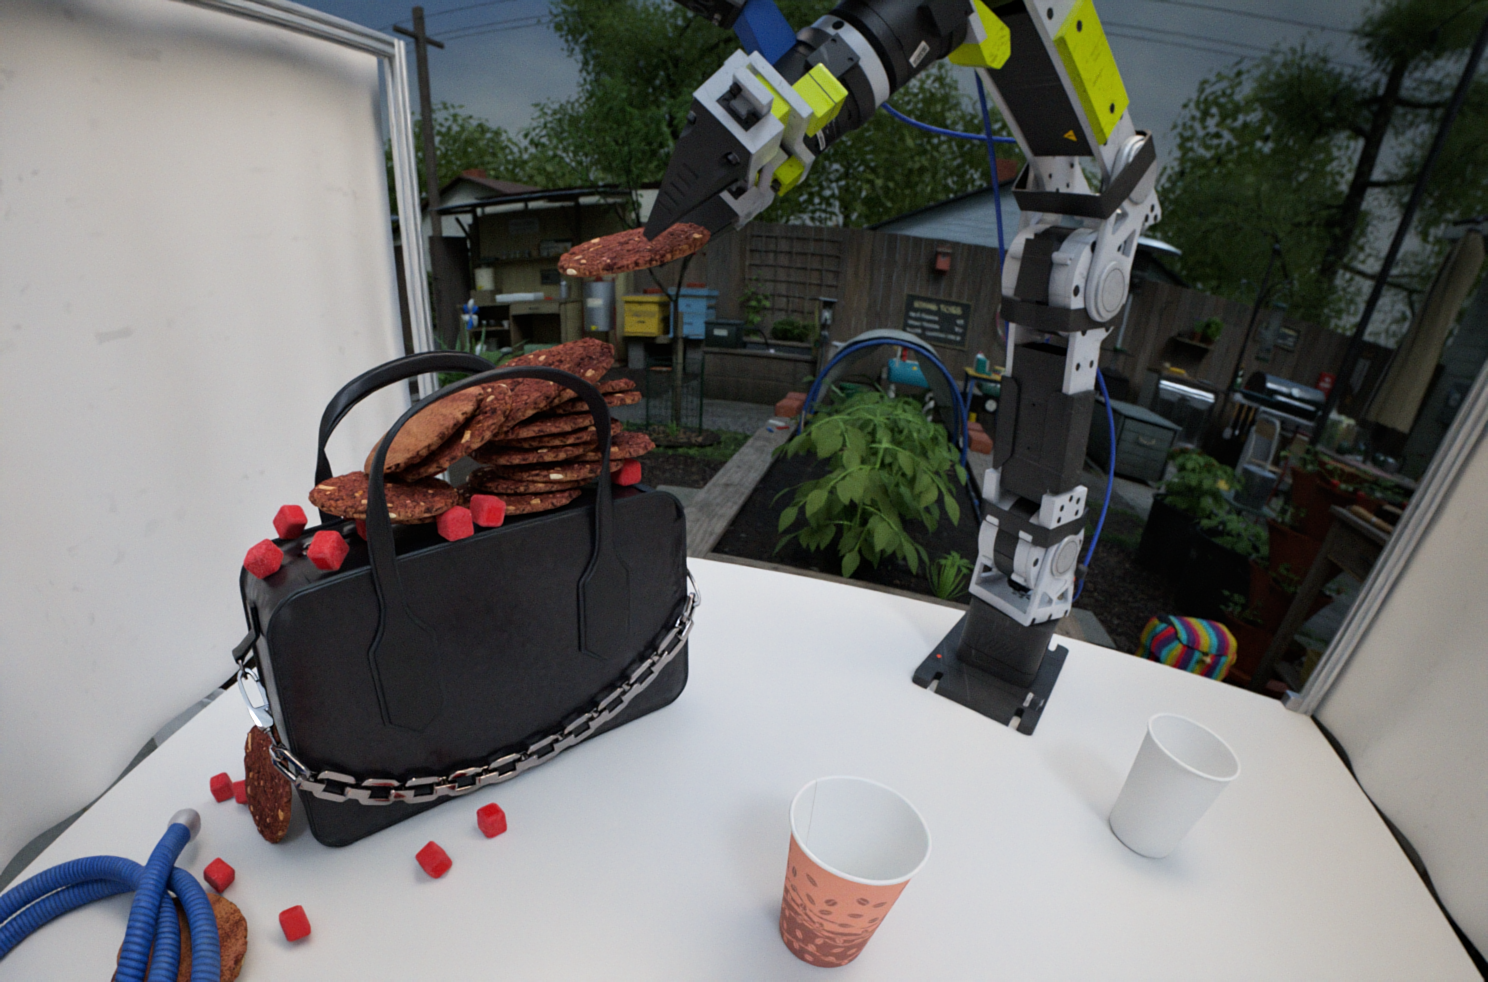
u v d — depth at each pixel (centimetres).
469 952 39.9
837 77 22.5
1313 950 34.1
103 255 37.5
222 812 49.9
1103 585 260.3
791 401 276.1
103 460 45.1
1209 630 147.9
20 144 28.4
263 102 43.1
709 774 51.2
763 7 21.8
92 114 31.4
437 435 35.1
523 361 40.0
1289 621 156.7
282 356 58.3
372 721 41.5
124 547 49.9
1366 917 35.3
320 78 47.2
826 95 21.4
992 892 41.2
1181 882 40.2
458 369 41.7
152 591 53.8
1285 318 421.1
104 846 47.4
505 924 41.4
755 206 33.3
